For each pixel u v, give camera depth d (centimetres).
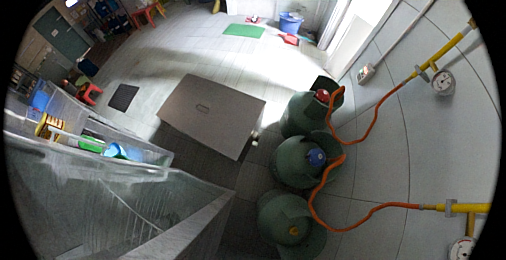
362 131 46.7
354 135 52.1
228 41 149.8
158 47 152.6
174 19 188.3
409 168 20.7
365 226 28.3
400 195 20.8
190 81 80.9
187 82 80.7
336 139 45.9
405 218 16.4
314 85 66.0
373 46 41.6
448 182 8.6
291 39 154.4
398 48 26.4
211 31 160.7
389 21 27.9
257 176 96.3
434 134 14.5
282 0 137.7
